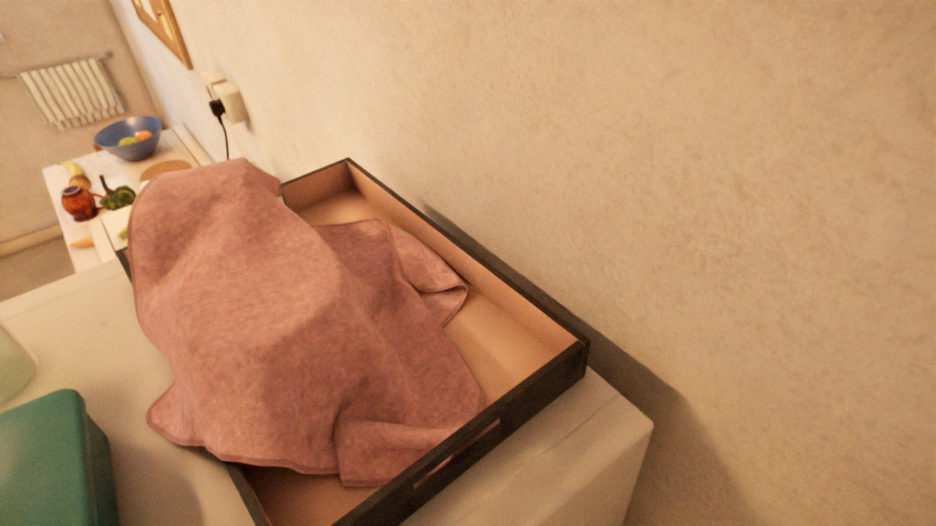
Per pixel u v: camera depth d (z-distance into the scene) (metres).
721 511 0.529
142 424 0.496
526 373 0.507
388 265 0.623
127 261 0.589
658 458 0.577
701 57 0.350
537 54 0.467
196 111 2.033
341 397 0.476
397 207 0.662
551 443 0.463
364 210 0.712
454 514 0.423
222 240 0.498
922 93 0.270
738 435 0.467
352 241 0.661
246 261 0.488
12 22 2.607
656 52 0.375
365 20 0.688
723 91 0.348
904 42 0.267
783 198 0.346
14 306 0.618
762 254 0.375
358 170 0.707
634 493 0.647
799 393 0.399
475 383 0.493
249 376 0.413
